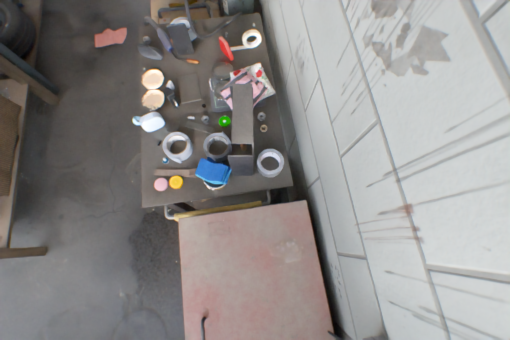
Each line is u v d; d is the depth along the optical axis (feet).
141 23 7.437
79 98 6.703
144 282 5.401
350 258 2.139
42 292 5.342
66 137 6.376
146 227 5.734
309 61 2.495
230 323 2.533
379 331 1.785
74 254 5.564
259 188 3.156
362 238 1.851
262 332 2.510
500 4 0.725
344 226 2.174
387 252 1.530
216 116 3.446
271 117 3.443
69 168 6.139
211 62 3.703
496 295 0.862
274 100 3.520
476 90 0.832
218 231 2.793
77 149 6.282
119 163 6.177
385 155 1.408
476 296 0.943
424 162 1.115
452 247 1.024
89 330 5.139
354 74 1.631
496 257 0.843
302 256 2.718
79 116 6.548
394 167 1.340
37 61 7.043
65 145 6.313
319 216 2.907
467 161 0.902
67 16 7.510
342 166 2.036
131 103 6.661
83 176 6.081
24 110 5.568
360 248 1.910
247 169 2.816
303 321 2.539
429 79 1.022
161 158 3.269
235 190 3.148
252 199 5.177
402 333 1.488
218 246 2.747
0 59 5.114
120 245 5.620
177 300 5.301
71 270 5.468
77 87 6.801
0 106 4.679
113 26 7.403
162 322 5.182
